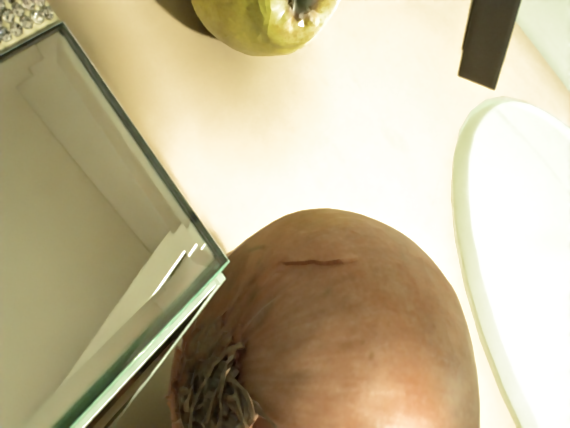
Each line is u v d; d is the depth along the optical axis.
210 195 0.255
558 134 0.414
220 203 0.256
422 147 0.341
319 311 0.160
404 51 0.370
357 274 0.164
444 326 0.167
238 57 0.295
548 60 0.476
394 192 0.314
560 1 0.459
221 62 0.288
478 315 0.305
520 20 0.474
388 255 0.170
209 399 0.163
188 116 0.265
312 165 0.292
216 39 0.292
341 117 0.316
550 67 0.471
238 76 0.290
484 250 0.320
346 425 0.153
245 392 0.158
